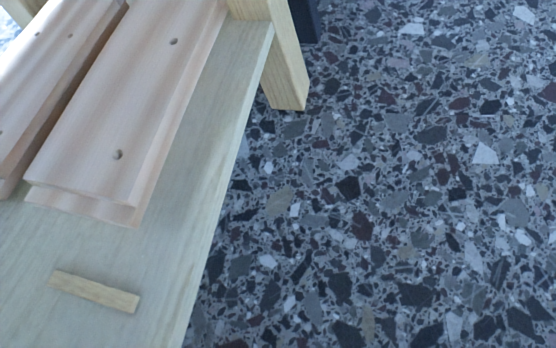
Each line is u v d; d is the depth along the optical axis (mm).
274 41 487
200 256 280
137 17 444
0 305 256
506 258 414
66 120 343
